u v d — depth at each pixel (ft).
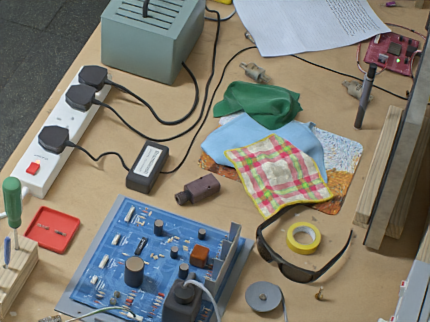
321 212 5.818
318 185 5.920
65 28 10.776
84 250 5.649
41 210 5.812
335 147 6.138
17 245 5.433
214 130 6.228
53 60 10.454
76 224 5.720
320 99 6.416
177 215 5.764
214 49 6.688
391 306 5.383
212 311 5.341
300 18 6.925
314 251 5.632
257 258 5.608
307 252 5.606
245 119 6.282
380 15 6.967
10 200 5.096
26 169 5.848
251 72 6.471
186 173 6.013
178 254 5.587
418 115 4.889
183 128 6.248
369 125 6.270
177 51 6.307
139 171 5.892
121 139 6.188
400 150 5.006
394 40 6.764
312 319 5.339
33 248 5.462
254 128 6.222
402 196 5.740
